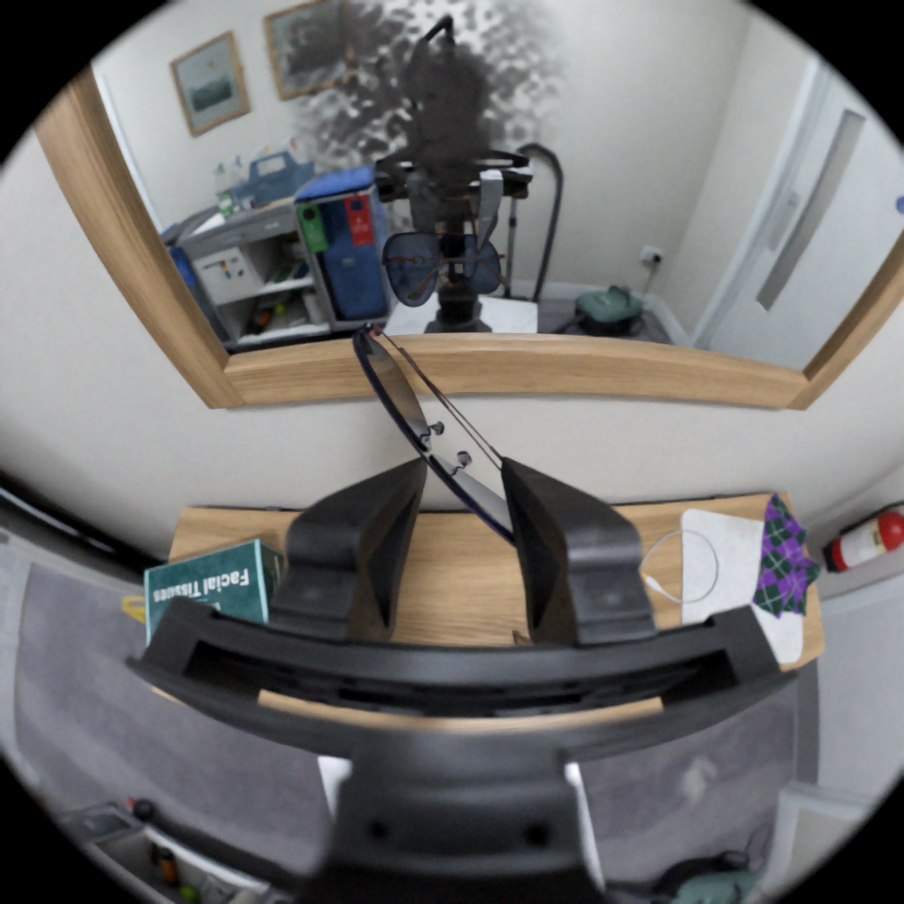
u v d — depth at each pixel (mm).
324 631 60
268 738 59
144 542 906
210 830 564
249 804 681
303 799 732
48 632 851
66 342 163
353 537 72
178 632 54
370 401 286
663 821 631
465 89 80
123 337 182
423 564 437
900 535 398
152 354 206
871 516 535
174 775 672
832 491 566
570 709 70
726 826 536
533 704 68
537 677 54
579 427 325
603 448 361
